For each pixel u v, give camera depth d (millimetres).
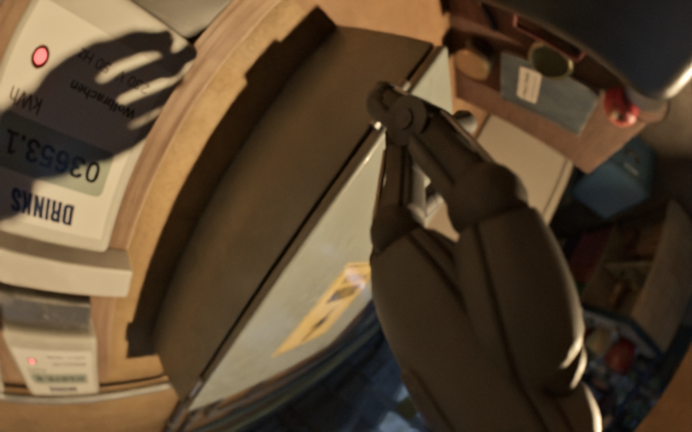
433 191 105
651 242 647
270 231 204
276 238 200
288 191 206
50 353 80
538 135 504
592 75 226
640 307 503
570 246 1920
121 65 80
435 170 50
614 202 816
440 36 405
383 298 51
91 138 86
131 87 92
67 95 62
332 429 3361
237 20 153
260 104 241
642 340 418
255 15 160
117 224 165
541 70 284
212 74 169
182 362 227
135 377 280
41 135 56
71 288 114
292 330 293
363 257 323
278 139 227
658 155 484
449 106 251
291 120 226
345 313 477
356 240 265
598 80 222
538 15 136
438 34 396
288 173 211
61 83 55
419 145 53
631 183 600
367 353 6531
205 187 246
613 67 105
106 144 96
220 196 248
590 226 1638
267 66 218
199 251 245
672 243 428
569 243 1985
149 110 109
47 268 90
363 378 5240
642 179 555
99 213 109
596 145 338
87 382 125
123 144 105
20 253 65
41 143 58
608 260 1145
